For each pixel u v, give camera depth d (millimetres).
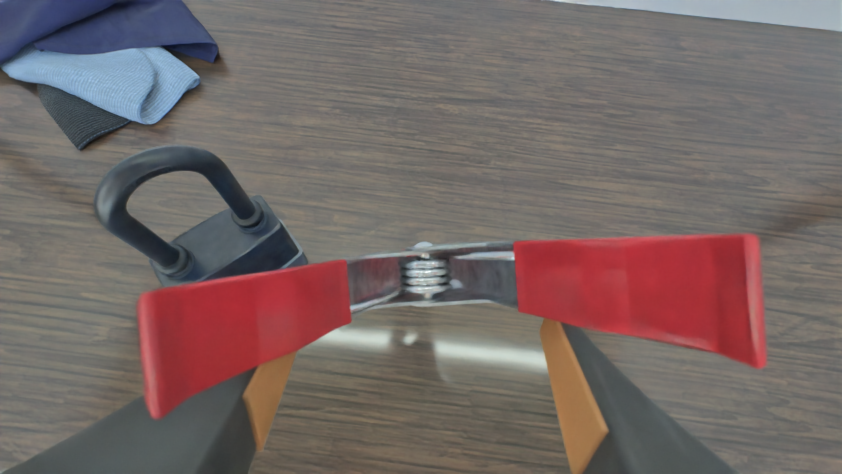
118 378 230
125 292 251
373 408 228
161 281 197
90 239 265
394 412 227
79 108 299
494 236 275
